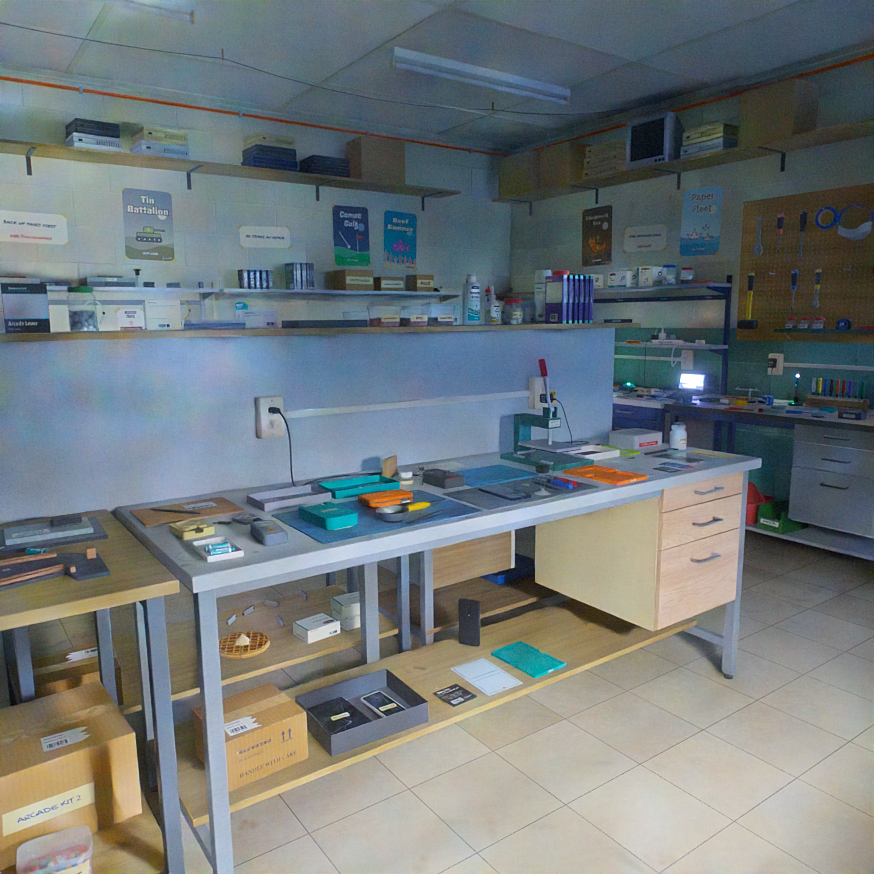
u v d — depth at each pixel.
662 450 2.556
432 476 2.077
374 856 1.740
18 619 1.197
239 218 4.555
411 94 4.344
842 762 2.085
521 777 2.035
